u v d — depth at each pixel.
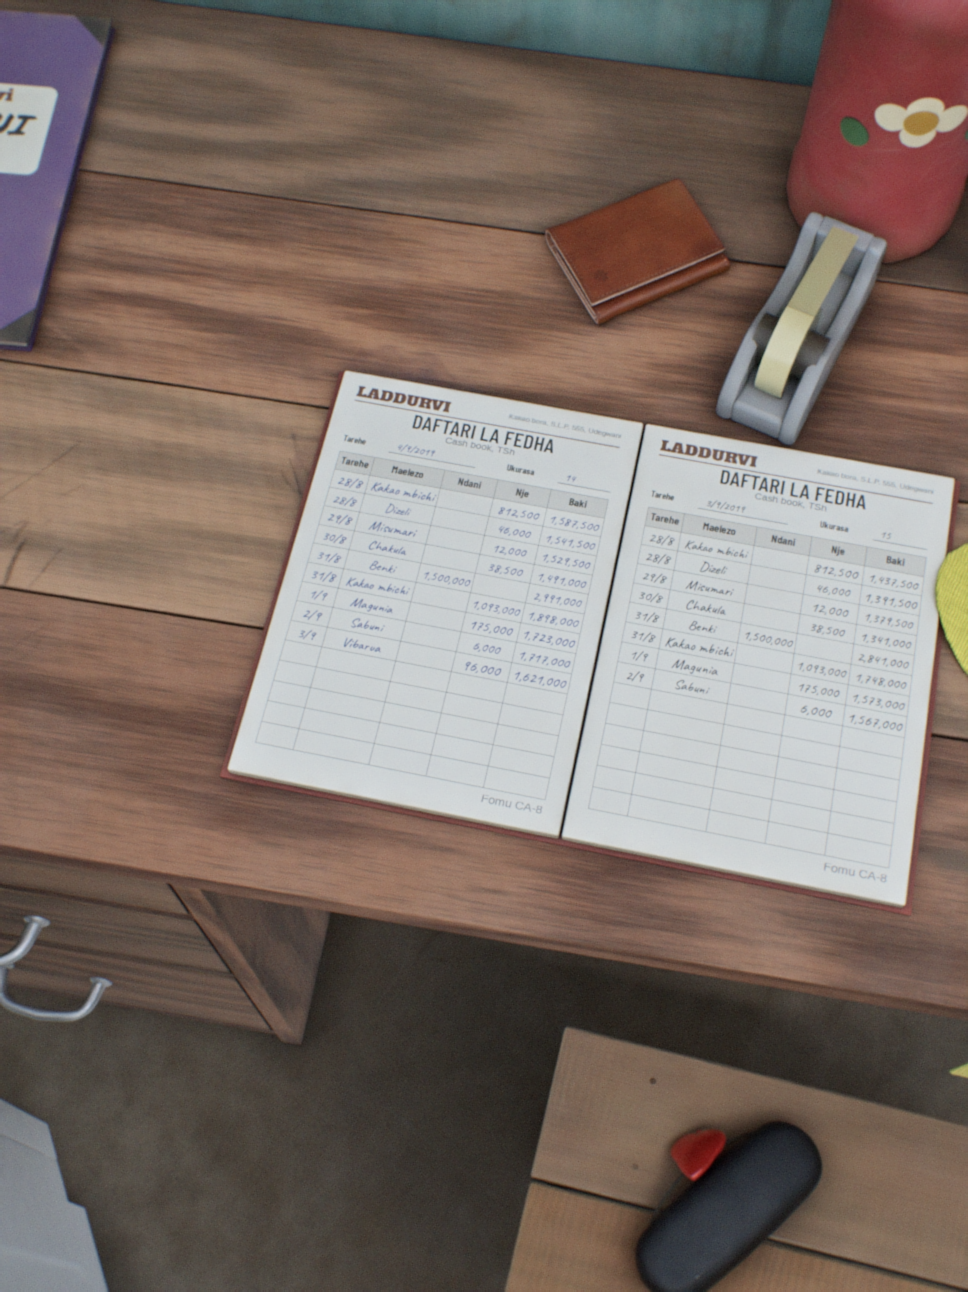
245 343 1.158
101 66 1.258
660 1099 1.249
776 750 1.023
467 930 1.002
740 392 1.113
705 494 1.096
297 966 1.607
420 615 1.061
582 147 1.227
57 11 1.283
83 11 1.283
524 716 1.033
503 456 1.109
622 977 1.737
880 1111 1.244
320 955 1.740
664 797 1.011
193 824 1.015
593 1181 1.225
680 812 1.007
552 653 1.050
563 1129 1.240
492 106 1.243
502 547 1.081
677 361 1.150
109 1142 1.671
